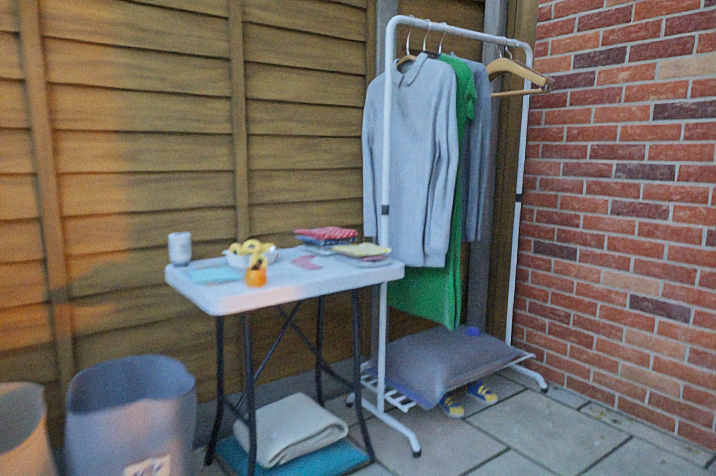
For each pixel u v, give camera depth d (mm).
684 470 1726
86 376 1396
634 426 1988
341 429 1708
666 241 1873
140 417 1193
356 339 1666
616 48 1944
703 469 1735
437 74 1599
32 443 1117
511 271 2308
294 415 1711
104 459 1178
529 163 2299
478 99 1682
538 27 2198
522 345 2436
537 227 2300
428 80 1638
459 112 1653
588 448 1838
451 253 1729
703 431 1841
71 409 1352
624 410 2066
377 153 1882
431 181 1665
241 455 1636
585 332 2168
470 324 2607
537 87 2229
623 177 1969
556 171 2195
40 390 1273
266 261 1520
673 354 1892
